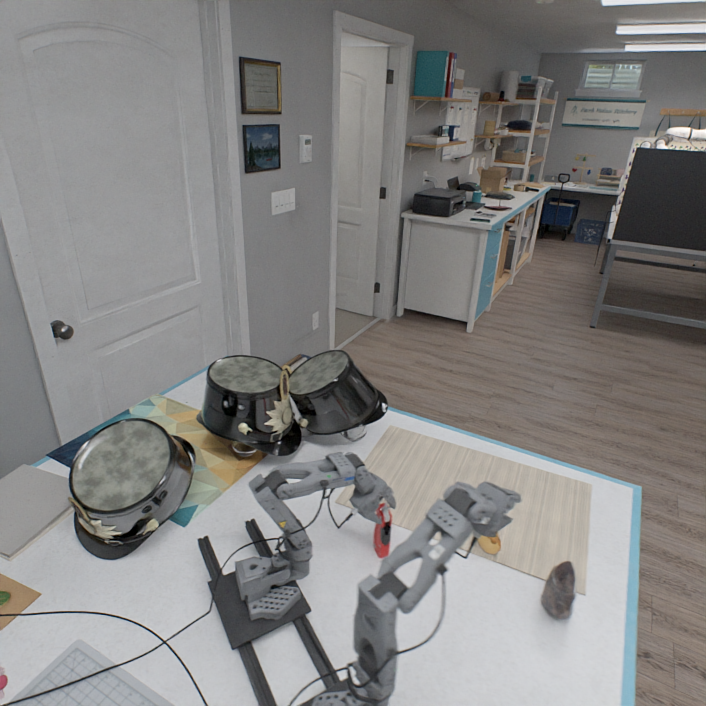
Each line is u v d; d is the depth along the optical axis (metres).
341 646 0.814
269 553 0.946
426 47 3.758
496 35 5.143
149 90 1.904
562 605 0.837
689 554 2.160
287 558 0.826
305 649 0.808
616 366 3.732
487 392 3.319
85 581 0.905
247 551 0.977
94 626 0.829
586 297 5.093
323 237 3.115
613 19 4.334
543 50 6.791
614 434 2.942
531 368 3.651
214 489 1.125
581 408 3.185
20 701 0.720
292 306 2.993
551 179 7.346
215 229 2.384
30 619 0.837
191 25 1.997
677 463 2.720
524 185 5.405
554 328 4.337
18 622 0.831
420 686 0.763
